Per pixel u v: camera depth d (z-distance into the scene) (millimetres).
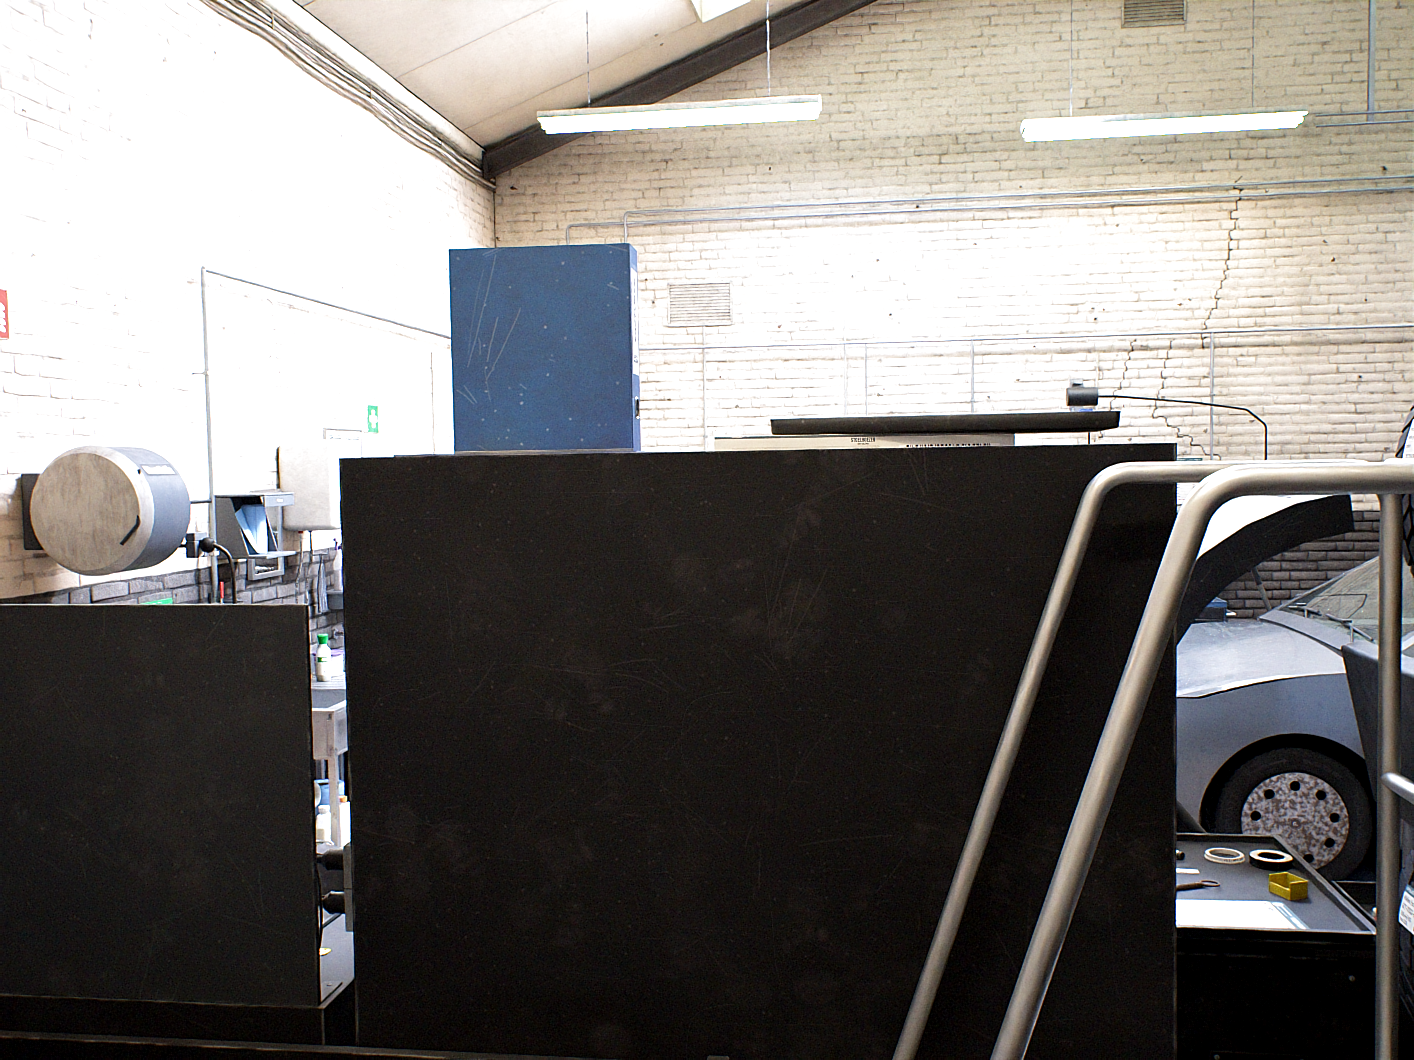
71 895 2001
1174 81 8148
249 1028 1970
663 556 1839
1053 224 8298
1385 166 8001
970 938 1807
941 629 1789
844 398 8520
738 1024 1861
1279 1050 2217
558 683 1871
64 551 3896
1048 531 1761
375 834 1924
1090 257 8276
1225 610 7816
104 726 1978
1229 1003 2224
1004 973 1803
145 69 4662
